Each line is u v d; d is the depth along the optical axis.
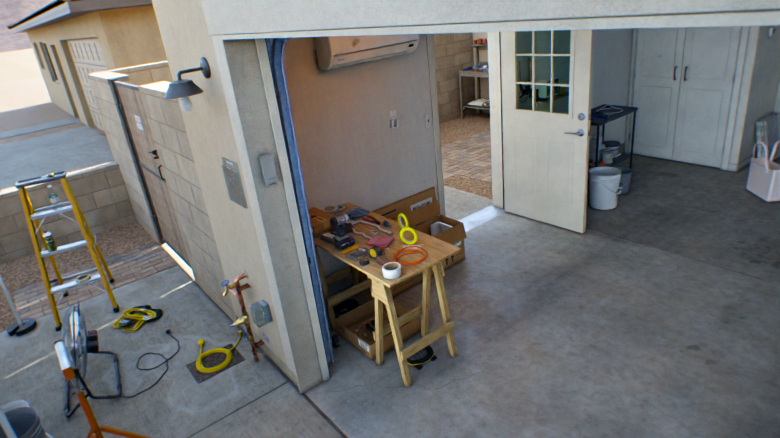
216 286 4.127
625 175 5.363
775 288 3.636
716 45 5.408
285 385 3.292
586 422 2.749
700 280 3.834
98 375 3.603
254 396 3.230
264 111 2.592
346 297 3.794
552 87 4.465
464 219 5.314
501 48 4.786
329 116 3.785
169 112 3.549
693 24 0.827
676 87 5.867
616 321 3.505
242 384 3.347
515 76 4.699
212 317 4.135
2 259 5.615
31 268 5.430
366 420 2.942
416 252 3.093
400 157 4.307
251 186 2.715
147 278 4.900
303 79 3.582
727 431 2.590
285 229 2.838
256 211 2.780
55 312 4.190
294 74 3.531
